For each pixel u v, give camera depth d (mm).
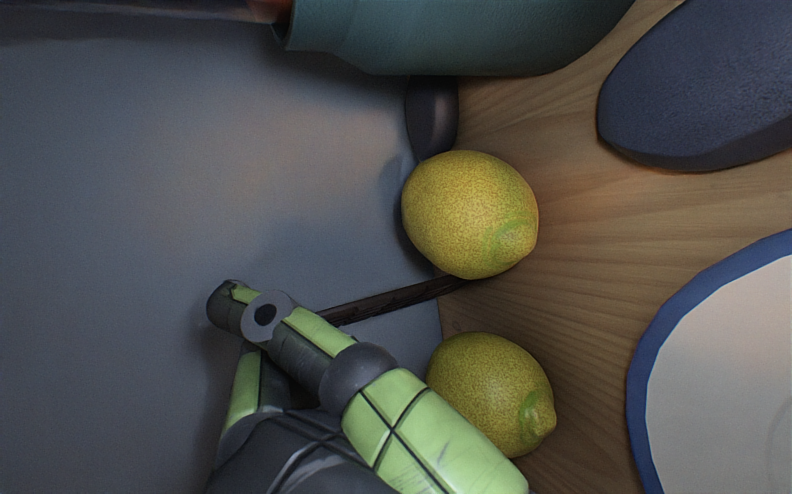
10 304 231
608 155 158
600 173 163
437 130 247
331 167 313
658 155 119
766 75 91
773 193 111
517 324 238
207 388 282
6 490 236
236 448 72
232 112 278
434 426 68
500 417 185
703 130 106
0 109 224
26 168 231
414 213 195
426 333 364
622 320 167
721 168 112
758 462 123
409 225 203
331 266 319
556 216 191
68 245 242
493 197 167
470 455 64
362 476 62
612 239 164
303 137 302
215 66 272
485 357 203
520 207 169
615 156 155
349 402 76
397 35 116
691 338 127
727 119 101
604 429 188
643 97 119
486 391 191
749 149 101
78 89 239
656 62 114
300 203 304
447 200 175
